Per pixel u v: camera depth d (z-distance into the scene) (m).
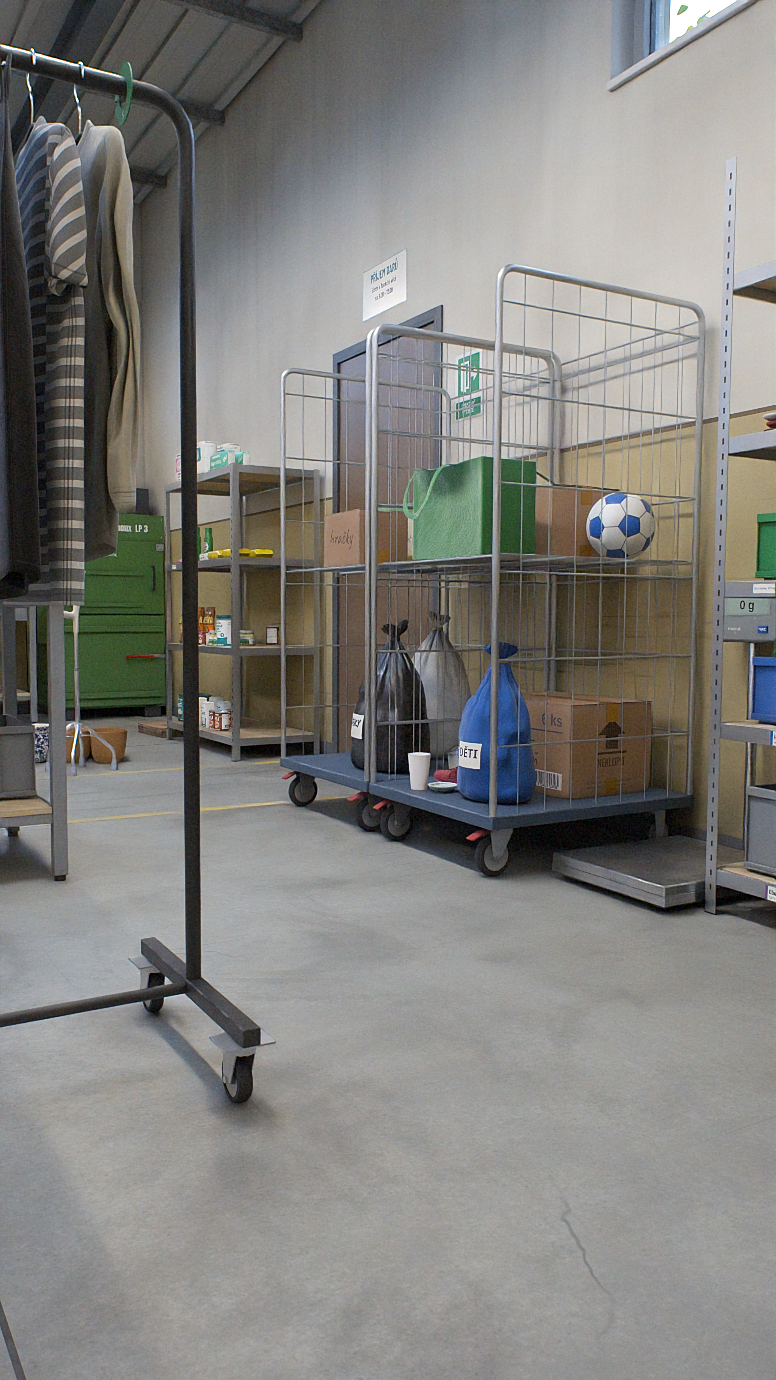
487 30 4.268
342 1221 1.335
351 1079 1.744
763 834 2.642
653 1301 1.182
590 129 3.761
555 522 3.403
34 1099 1.666
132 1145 1.524
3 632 3.564
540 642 4.104
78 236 1.411
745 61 3.163
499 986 2.184
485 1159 1.489
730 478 3.265
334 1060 1.818
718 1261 1.256
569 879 3.074
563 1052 1.856
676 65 3.400
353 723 3.900
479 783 3.204
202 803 4.280
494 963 2.329
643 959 2.361
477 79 4.339
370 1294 1.192
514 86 4.129
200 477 5.801
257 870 3.164
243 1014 1.657
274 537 6.244
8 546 1.412
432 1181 1.431
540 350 3.837
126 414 1.461
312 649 5.691
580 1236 1.305
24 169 1.576
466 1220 1.339
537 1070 1.782
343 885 2.994
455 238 4.514
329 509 5.617
